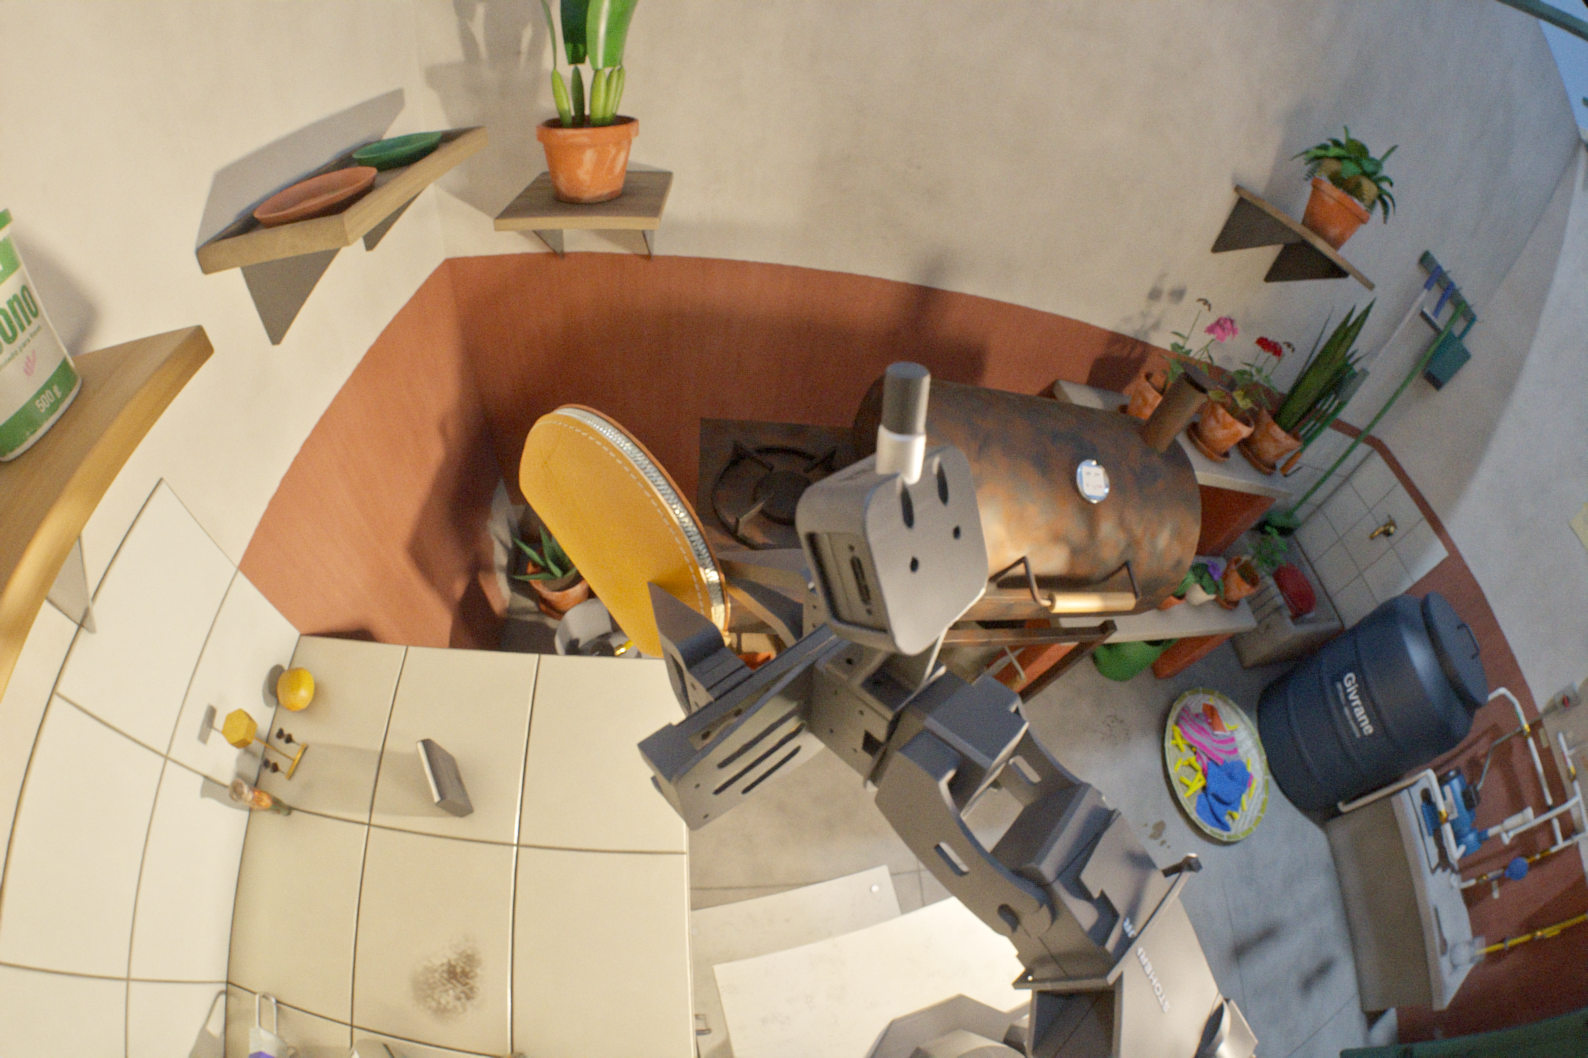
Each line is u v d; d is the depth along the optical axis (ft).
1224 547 4.730
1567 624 1.748
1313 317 3.262
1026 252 3.143
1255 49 1.651
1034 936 0.436
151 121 0.602
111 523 0.839
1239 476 3.774
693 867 3.794
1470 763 2.819
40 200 0.362
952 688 0.570
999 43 2.033
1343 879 3.755
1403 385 3.531
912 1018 1.447
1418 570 3.978
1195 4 1.554
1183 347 3.139
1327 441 4.564
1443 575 3.594
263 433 1.531
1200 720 5.017
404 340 2.576
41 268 0.442
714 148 2.582
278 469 1.649
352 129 1.584
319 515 1.965
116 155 0.540
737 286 3.345
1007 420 2.269
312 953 1.131
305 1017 0.985
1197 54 1.816
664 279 3.258
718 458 2.816
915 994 1.525
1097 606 2.169
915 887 3.878
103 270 0.649
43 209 0.382
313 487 1.905
